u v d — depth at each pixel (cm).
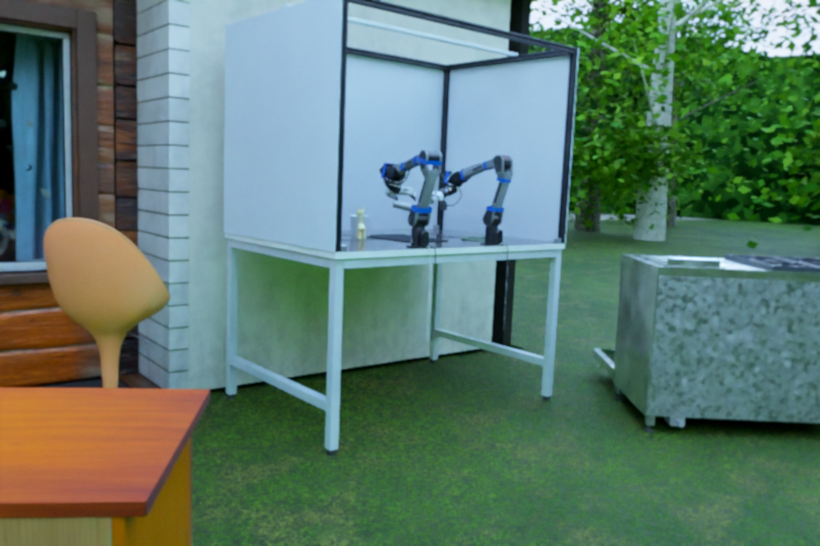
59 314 380.4
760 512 264.4
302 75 298.9
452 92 441.2
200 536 229.9
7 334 366.3
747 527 252.1
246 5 370.7
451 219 447.4
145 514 93.2
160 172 366.7
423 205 318.6
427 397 387.4
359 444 315.0
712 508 266.1
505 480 283.3
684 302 335.6
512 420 355.6
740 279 334.0
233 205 352.0
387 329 453.1
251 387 400.9
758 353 338.3
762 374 339.5
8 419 120.5
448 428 340.2
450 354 496.9
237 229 350.0
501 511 256.4
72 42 368.3
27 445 109.8
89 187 378.9
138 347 407.5
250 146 335.9
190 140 361.6
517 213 406.0
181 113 357.1
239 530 234.8
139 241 397.9
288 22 305.2
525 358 400.1
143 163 386.8
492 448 316.9
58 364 382.9
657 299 335.5
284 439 317.2
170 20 348.3
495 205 350.1
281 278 402.7
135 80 388.7
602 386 423.4
